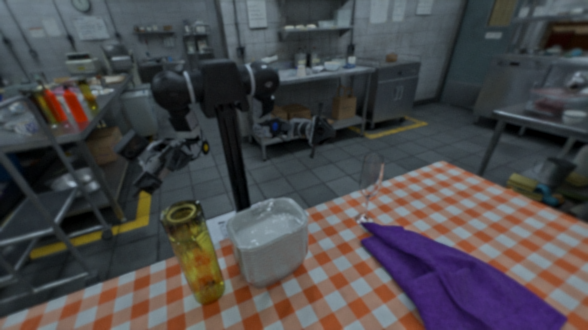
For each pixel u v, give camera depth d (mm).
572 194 1593
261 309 516
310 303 522
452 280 492
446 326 460
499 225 691
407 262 590
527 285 533
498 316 477
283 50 2928
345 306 512
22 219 1289
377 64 3128
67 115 1935
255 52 2806
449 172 946
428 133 3244
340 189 2223
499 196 804
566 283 533
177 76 701
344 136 3295
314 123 721
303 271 592
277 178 2442
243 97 779
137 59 5620
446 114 3870
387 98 3212
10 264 1299
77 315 524
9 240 1159
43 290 1331
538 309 484
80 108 1736
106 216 2048
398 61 3280
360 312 500
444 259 588
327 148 2993
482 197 804
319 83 3338
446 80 4237
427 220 723
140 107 3195
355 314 497
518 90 2850
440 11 3627
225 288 562
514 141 2908
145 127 3336
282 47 2907
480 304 498
